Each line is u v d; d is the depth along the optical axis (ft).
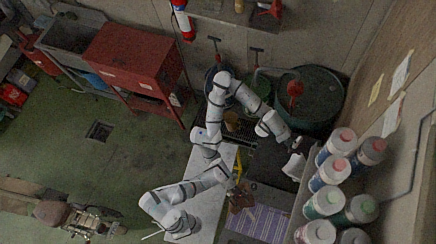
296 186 5.497
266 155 5.718
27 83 9.232
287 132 4.436
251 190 5.339
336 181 2.168
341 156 2.193
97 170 8.530
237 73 7.390
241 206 5.112
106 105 9.270
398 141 2.255
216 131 4.768
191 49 7.033
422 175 1.707
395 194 1.953
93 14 6.720
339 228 2.640
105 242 7.830
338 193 2.014
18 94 9.054
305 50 5.770
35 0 6.785
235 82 4.458
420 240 1.487
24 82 9.120
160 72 6.311
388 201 2.081
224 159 6.175
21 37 8.090
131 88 7.049
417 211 1.636
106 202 8.201
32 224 8.034
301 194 2.587
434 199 1.551
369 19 4.602
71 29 7.265
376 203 2.066
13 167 8.618
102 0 6.355
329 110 5.714
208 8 4.996
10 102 9.085
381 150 2.128
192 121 9.005
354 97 4.841
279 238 5.030
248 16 4.939
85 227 6.817
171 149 8.703
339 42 5.274
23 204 6.995
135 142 8.808
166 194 3.406
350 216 2.113
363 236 1.976
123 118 9.096
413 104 2.188
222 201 5.875
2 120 9.167
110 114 9.155
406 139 2.111
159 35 6.465
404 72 2.623
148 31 6.898
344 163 2.087
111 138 8.871
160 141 8.800
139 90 7.006
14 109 9.182
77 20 6.943
